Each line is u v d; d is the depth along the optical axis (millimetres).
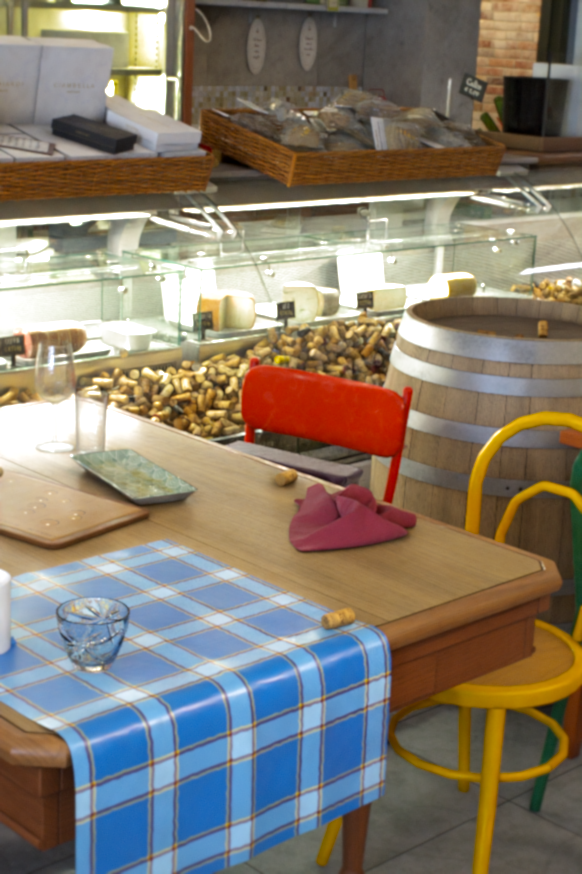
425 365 3533
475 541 2522
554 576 2390
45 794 1791
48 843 1830
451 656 2314
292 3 6773
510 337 3435
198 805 1914
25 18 5665
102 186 3745
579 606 3102
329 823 2934
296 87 7224
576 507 3045
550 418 2929
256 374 3430
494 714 2667
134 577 2285
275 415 3424
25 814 1842
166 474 2736
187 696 1894
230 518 2577
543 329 3654
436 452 3513
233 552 2415
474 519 3056
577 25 6539
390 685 2219
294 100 7234
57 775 1797
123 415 3197
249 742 1948
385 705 2133
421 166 4529
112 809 1813
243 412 3453
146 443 2999
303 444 3992
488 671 2391
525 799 3239
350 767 2108
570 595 3553
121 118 3909
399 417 3233
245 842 1980
